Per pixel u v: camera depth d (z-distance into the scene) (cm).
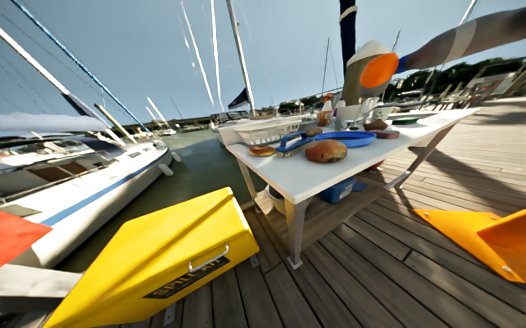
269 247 75.4
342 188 65.3
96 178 196.8
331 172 22.5
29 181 235.3
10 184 226.5
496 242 60.1
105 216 191.3
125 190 231.5
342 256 65.5
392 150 28.5
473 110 62.6
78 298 33.7
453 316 43.5
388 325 43.6
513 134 185.6
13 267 44.0
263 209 78.3
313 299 52.1
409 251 63.8
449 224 72.7
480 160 132.6
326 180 20.3
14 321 58.7
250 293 56.6
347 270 60.4
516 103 437.1
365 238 73.7
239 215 55.1
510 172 108.6
